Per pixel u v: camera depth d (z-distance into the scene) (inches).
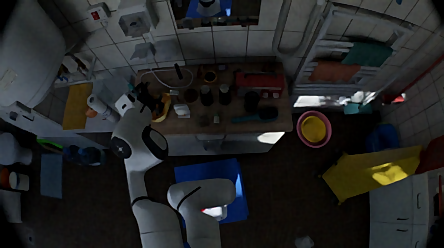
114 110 40.42
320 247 58.07
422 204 33.24
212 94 39.39
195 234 23.49
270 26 33.64
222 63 43.98
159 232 17.42
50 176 67.26
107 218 62.79
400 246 37.42
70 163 69.50
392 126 61.51
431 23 24.42
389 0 23.38
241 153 66.51
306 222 61.55
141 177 25.04
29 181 64.50
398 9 24.56
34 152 70.97
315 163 68.10
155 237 17.06
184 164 69.32
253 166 68.64
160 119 38.39
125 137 20.65
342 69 38.38
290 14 30.63
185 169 44.37
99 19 26.97
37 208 62.10
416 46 32.78
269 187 66.13
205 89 36.40
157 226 17.74
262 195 65.35
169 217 19.00
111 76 45.70
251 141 51.75
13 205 55.29
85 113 40.62
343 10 28.19
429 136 43.87
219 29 34.34
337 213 61.76
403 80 48.70
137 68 43.87
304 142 65.89
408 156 29.84
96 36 32.04
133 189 22.71
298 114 74.12
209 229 24.11
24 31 15.08
